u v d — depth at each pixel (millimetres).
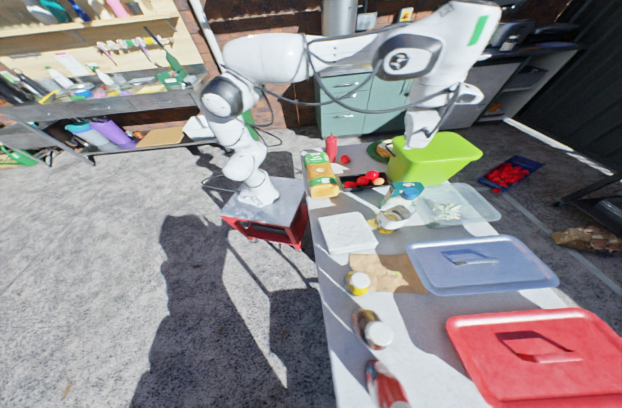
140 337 1079
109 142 2375
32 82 1799
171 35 1728
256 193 943
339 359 450
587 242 1151
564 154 1872
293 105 2429
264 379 917
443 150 655
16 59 1803
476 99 383
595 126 1700
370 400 401
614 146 1615
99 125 2047
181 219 1674
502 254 535
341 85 1711
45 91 1882
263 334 1043
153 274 1337
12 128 2109
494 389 361
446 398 395
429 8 1708
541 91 2030
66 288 1316
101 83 2039
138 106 1780
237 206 1021
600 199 1336
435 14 304
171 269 1352
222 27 1719
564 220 1377
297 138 2501
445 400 393
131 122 2478
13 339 1122
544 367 376
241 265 1332
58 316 1192
